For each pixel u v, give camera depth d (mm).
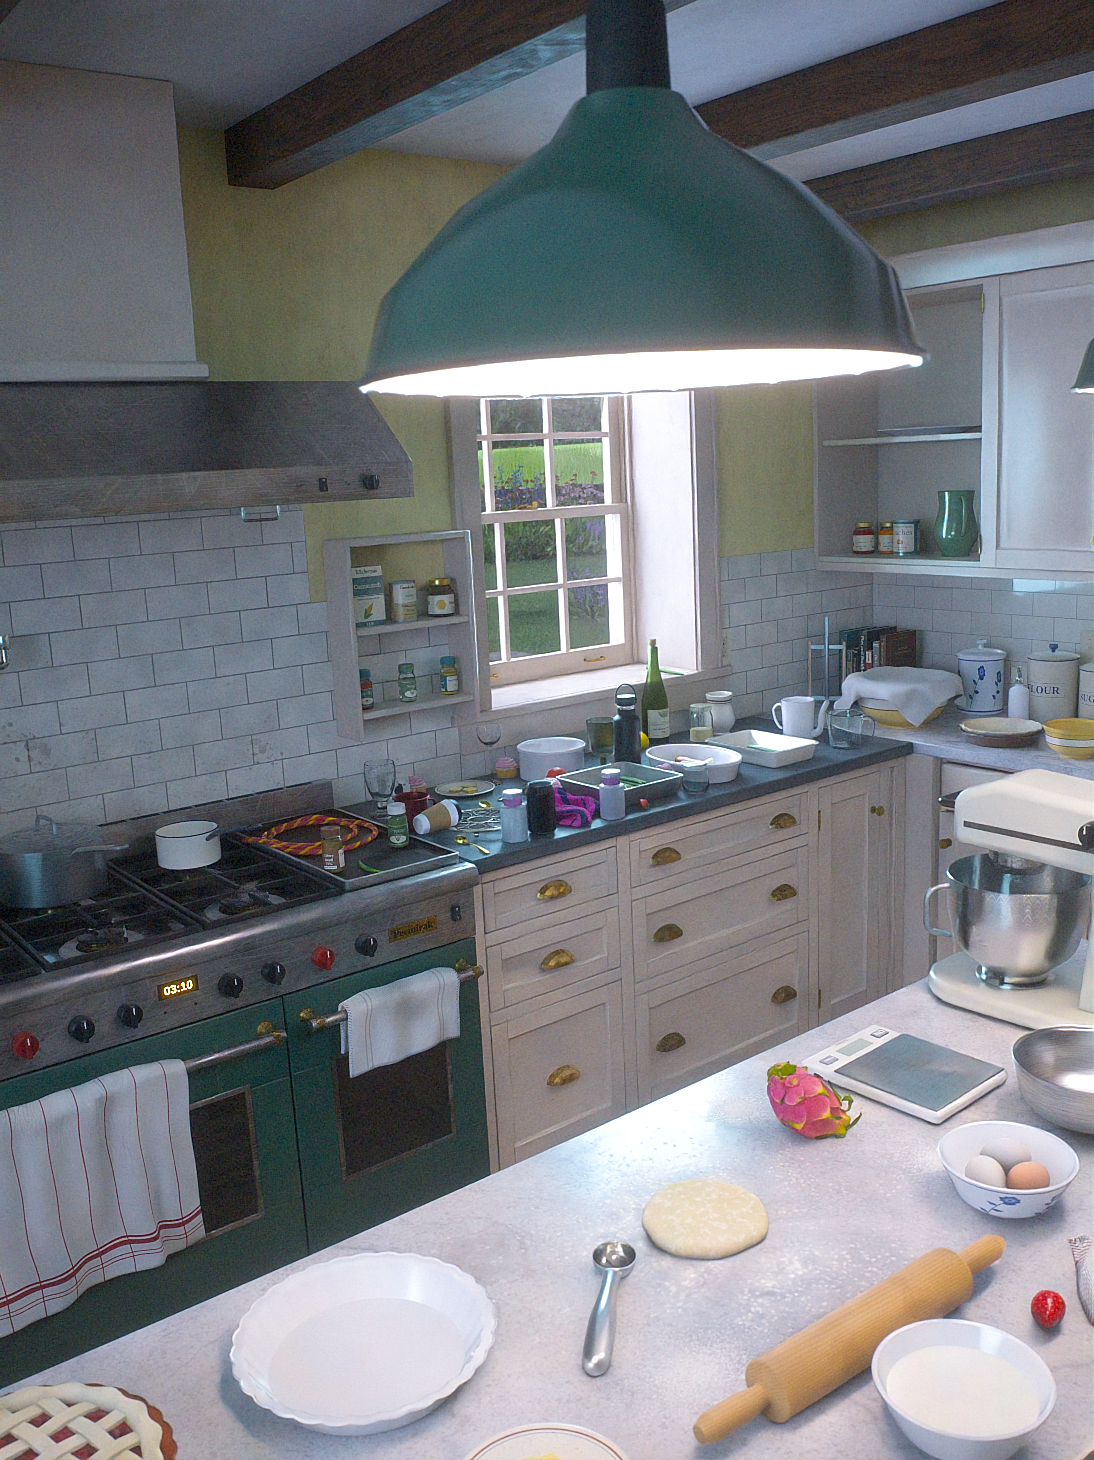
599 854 3048
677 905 3248
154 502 2390
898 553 4167
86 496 2310
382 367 712
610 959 3116
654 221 643
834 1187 1463
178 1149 2353
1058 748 3420
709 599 4011
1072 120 3040
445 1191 2845
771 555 4186
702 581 3982
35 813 2820
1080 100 2923
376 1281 1298
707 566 3987
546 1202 1463
